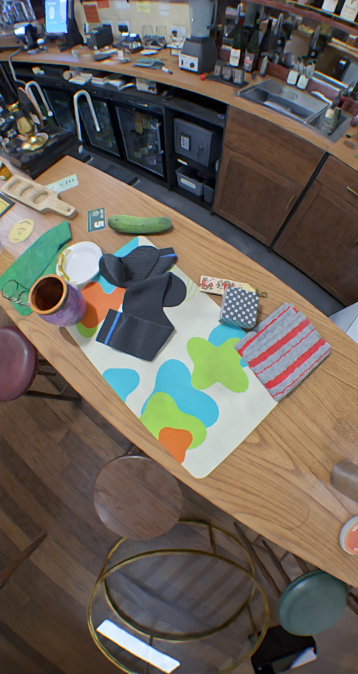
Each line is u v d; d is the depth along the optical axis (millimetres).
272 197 1269
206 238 536
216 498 394
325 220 1142
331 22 516
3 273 509
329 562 349
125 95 1192
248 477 405
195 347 466
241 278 510
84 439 1383
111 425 1413
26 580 1076
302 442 422
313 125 909
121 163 1949
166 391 443
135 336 461
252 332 468
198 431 425
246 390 445
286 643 867
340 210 1022
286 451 418
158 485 669
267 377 435
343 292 1484
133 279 490
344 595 539
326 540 364
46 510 1240
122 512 641
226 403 439
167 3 816
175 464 411
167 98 1112
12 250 527
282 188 1165
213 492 397
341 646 927
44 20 1035
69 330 470
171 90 1079
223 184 1428
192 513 1275
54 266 510
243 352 449
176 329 474
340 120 901
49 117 1916
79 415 1422
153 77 952
